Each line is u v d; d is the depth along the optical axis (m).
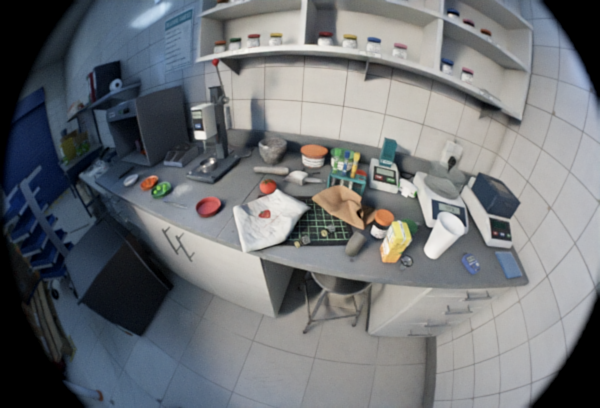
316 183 0.747
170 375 0.576
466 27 0.294
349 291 0.689
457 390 0.361
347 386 0.705
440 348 0.714
